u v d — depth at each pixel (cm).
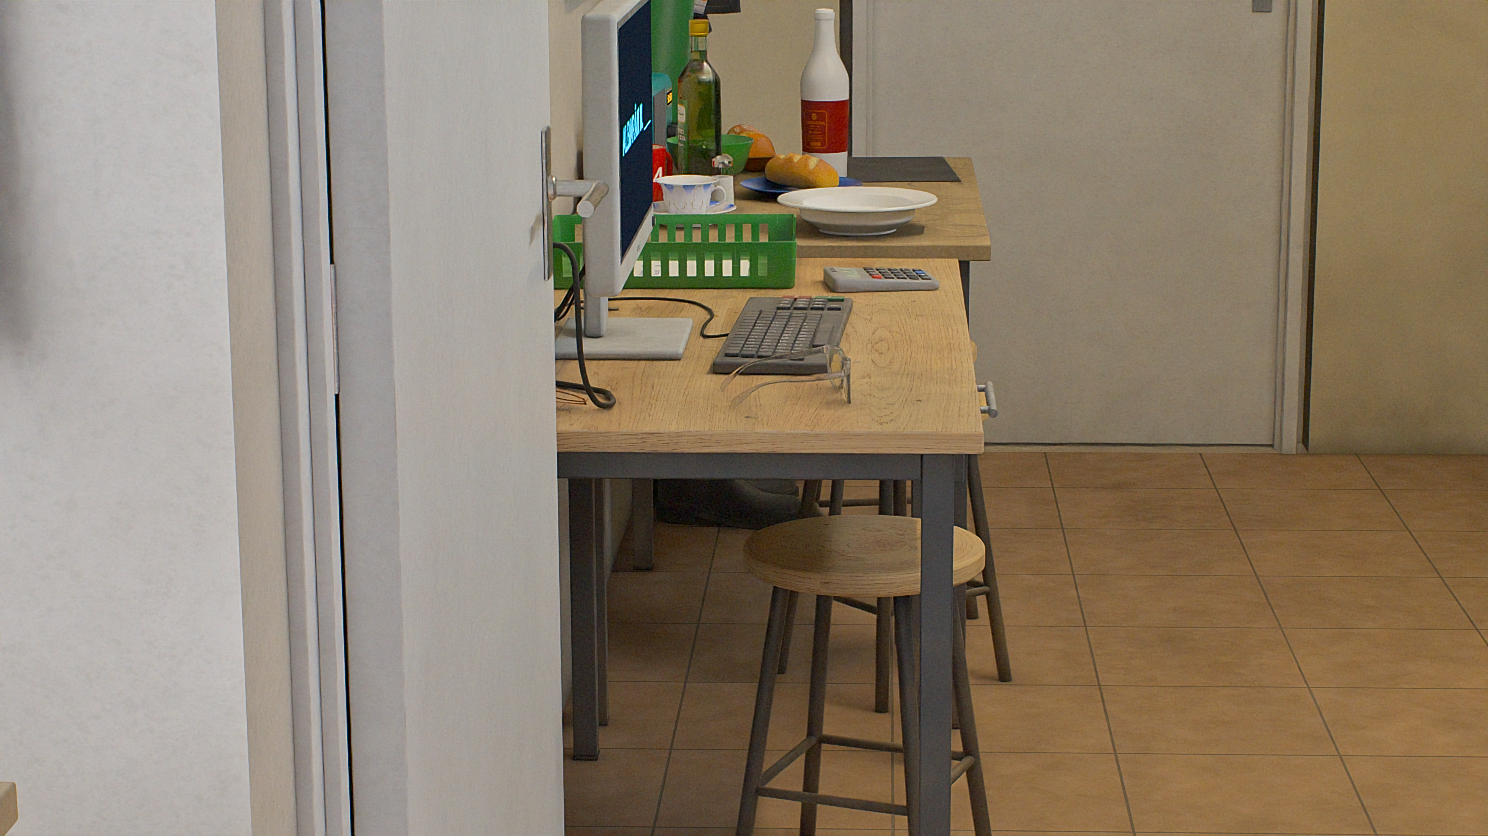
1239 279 621.3
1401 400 620.0
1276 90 612.4
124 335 176.3
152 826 183.1
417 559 211.8
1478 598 513.6
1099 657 480.5
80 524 179.0
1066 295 623.6
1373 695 460.1
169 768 182.2
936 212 456.5
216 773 182.1
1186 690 463.0
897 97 616.1
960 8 611.5
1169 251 620.6
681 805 412.5
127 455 177.9
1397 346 617.5
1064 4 610.4
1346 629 495.5
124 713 181.5
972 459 460.6
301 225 191.6
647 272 394.8
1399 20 602.8
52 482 178.5
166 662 180.7
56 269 175.6
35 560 179.6
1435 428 620.9
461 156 232.9
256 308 183.6
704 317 374.9
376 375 201.7
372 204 199.1
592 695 429.2
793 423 313.6
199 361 176.5
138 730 181.7
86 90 173.2
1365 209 611.5
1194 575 529.1
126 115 173.4
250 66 181.5
